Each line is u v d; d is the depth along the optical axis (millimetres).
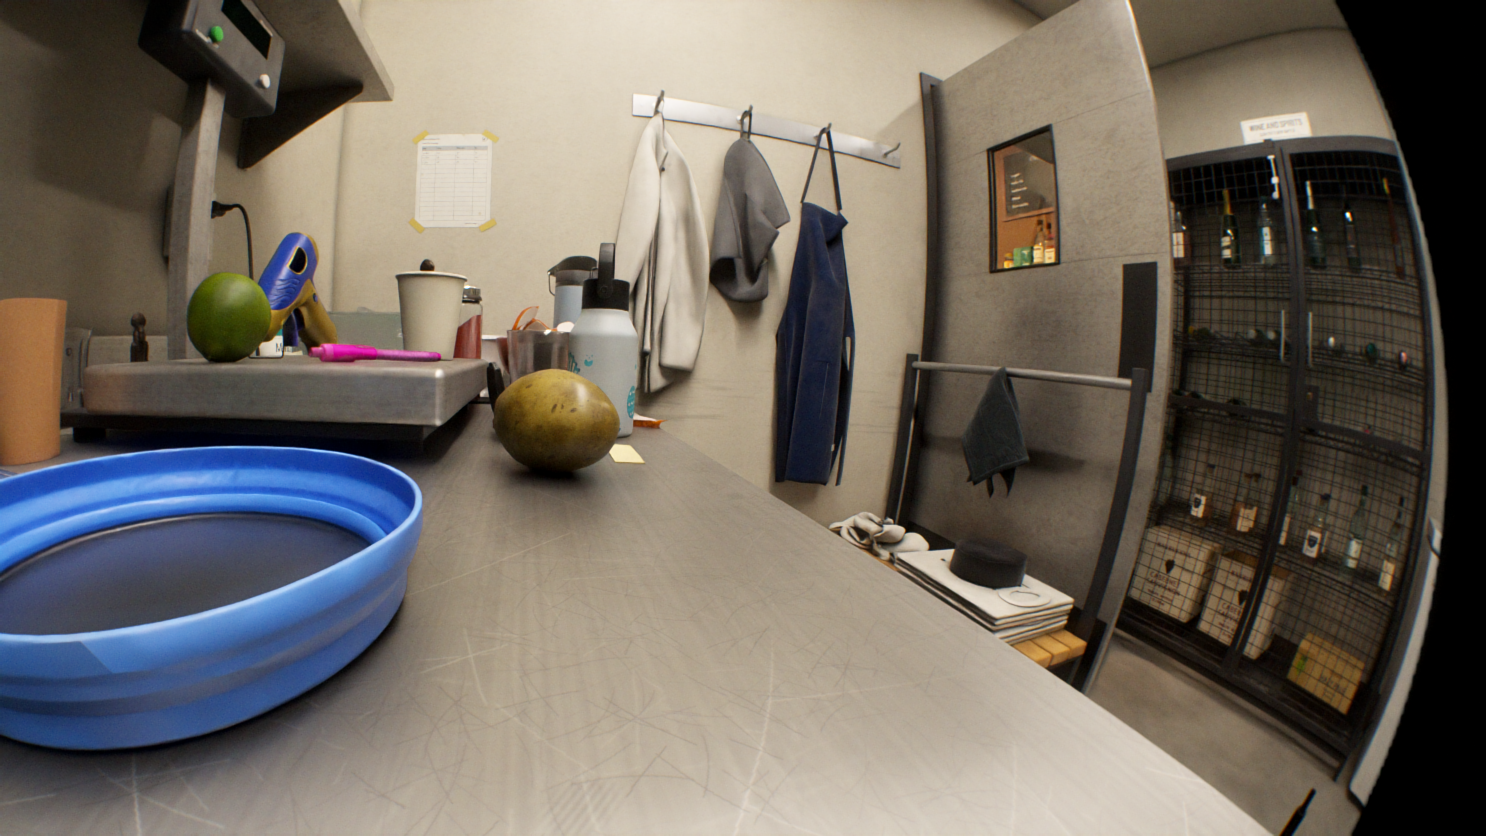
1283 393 825
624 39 1270
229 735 87
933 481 1487
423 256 1340
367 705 106
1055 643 762
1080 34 698
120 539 166
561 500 282
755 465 1518
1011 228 2424
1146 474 719
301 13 545
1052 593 826
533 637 142
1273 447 873
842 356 1400
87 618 108
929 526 1490
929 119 1357
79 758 67
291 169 995
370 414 334
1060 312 970
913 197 1413
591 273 869
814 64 1316
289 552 176
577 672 126
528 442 317
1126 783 59
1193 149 1095
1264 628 708
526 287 1377
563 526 240
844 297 1337
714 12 1269
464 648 134
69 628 101
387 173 1291
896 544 1283
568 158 1324
